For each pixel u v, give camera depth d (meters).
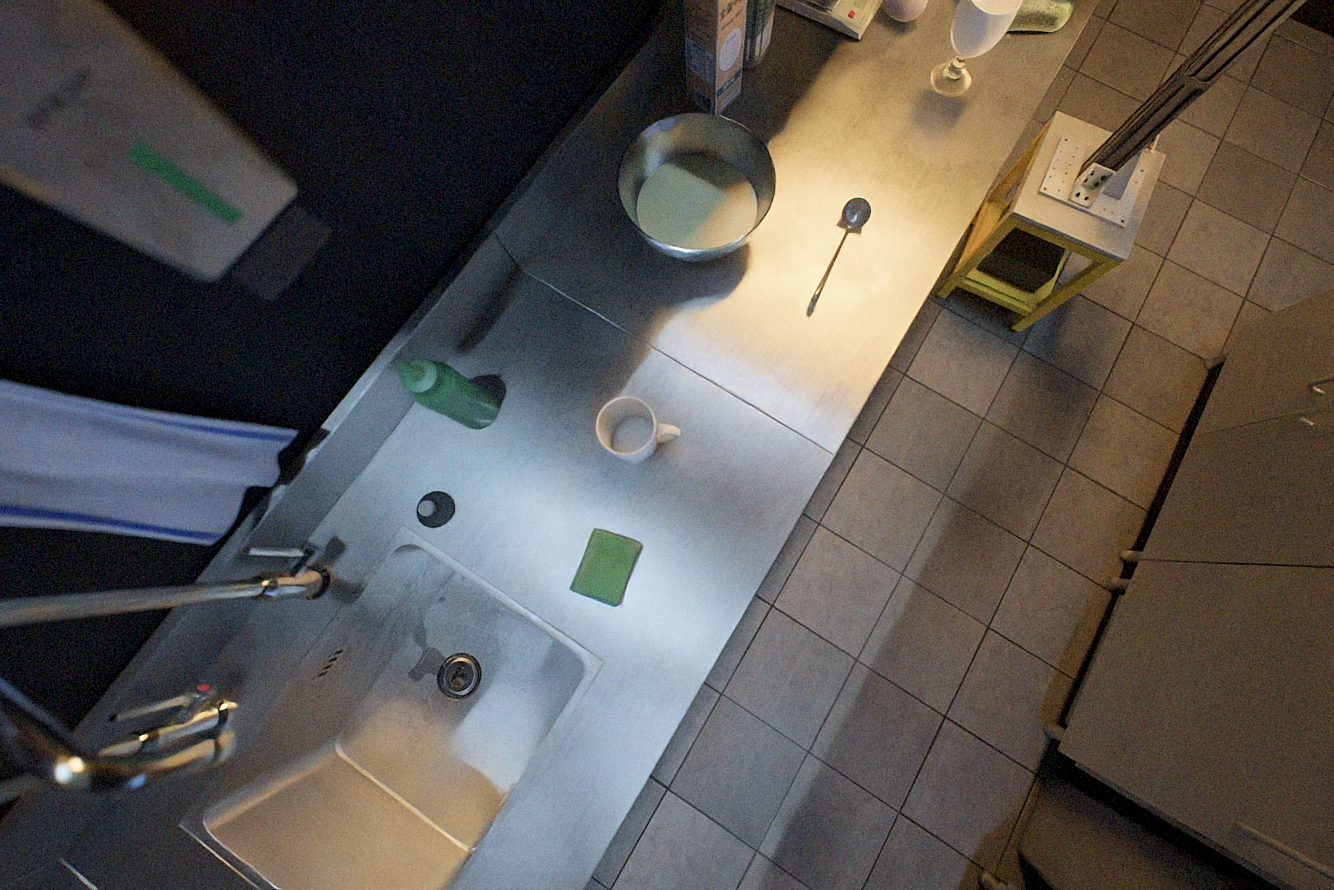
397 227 0.603
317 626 0.698
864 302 0.803
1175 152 1.917
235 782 0.685
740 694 1.512
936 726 1.496
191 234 0.356
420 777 0.873
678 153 0.809
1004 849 1.430
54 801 0.585
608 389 0.771
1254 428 1.343
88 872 0.635
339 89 0.469
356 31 0.456
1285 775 0.890
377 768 0.876
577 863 0.639
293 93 0.440
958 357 1.740
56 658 0.523
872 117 0.877
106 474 0.442
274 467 0.594
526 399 0.768
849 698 1.511
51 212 0.353
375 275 0.612
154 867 0.637
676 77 0.893
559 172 0.771
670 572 0.715
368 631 0.783
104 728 0.591
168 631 0.602
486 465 0.746
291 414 0.614
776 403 0.767
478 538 0.724
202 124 0.329
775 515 0.732
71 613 0.429
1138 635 1.313
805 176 0.851
